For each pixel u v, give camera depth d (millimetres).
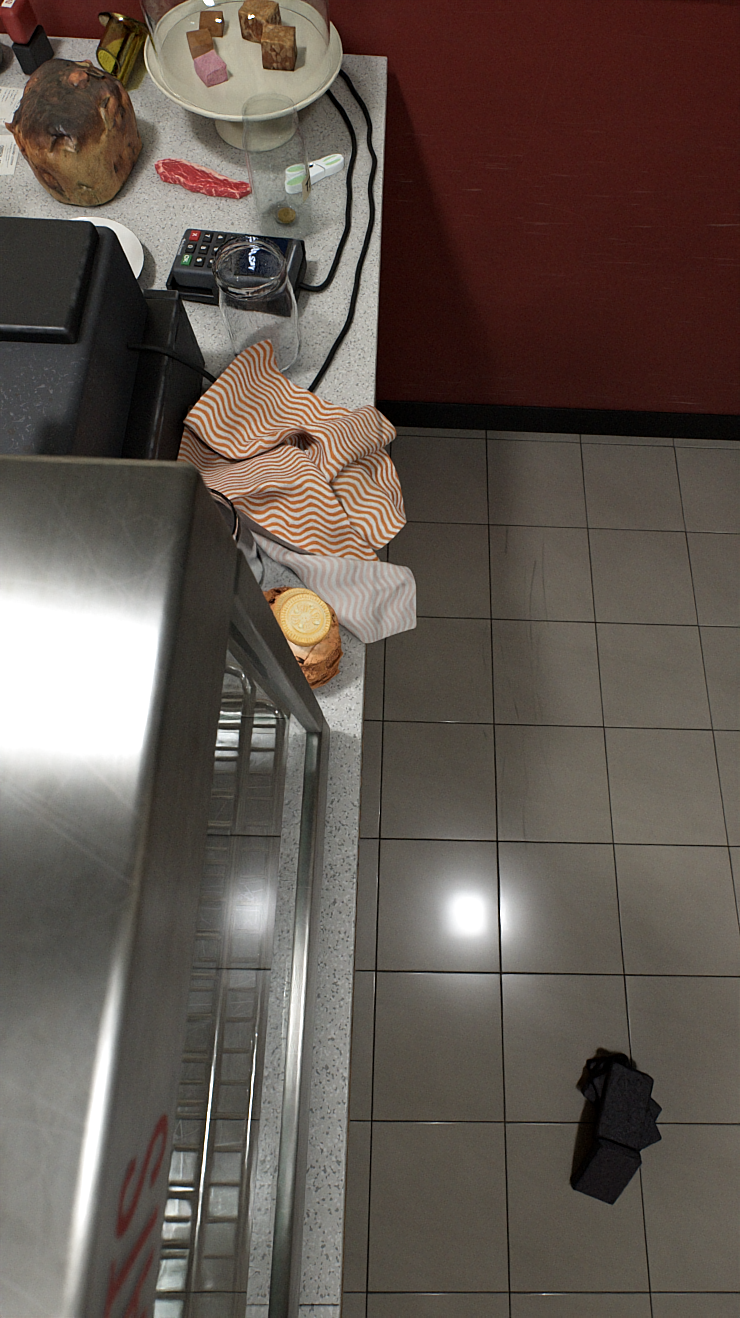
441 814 1446
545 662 1570
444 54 908
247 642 236
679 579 1655
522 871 1414
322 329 744
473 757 1490
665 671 1574
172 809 135
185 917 147
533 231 1178
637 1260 1204
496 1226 1212
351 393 717
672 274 1264
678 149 1029
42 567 136
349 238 790
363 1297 1171
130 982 115
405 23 874
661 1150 1261
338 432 630
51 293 489
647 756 1506
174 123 841
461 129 1007
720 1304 1189
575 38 886
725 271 1254
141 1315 124
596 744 1511
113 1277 110
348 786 582
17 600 133
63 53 875
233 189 795
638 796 1476
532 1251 1202
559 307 1352
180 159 808
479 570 1641
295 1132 410
